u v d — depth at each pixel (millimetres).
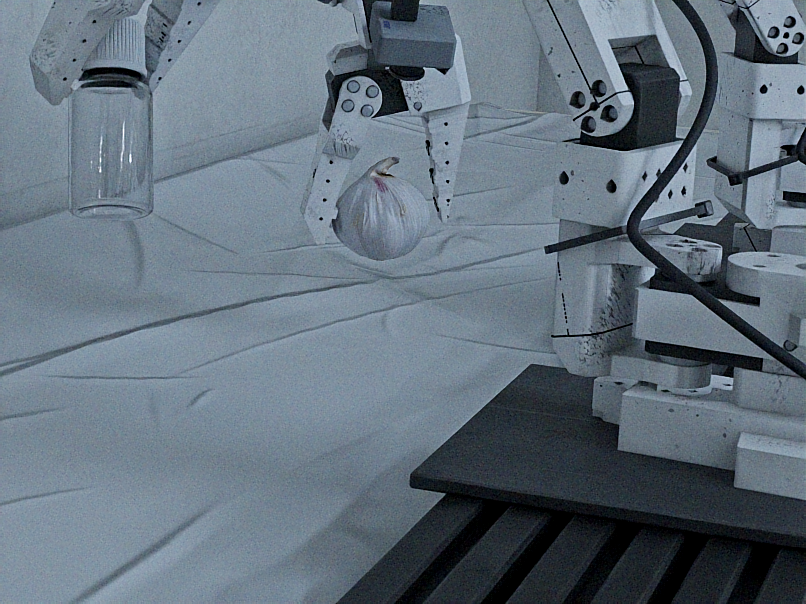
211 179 1398
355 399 923
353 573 710
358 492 796
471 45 2019
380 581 597
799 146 999
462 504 668
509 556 622
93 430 859
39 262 1143
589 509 660
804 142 1000
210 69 1476
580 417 753
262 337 1023
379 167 986
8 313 1044
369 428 878
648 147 706
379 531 753
